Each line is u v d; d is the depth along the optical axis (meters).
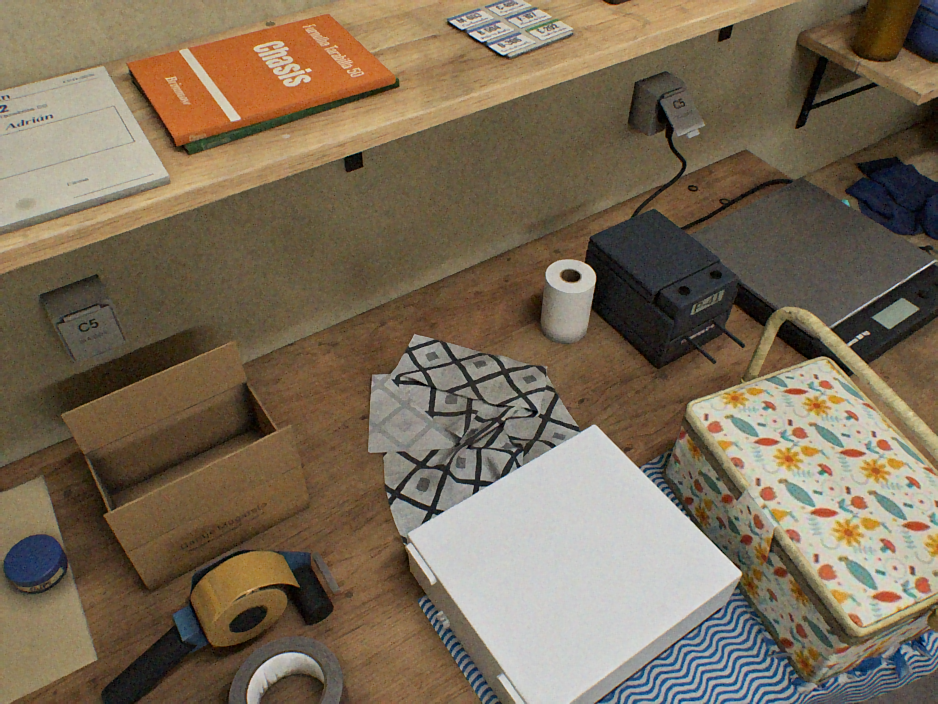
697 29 0.881
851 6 1.457
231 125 0.699
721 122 1.460
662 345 1.132
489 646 0.802
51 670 0.869
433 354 1.183
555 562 0.865
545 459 0.956
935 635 0.902
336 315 1.221
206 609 0.798
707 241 1.291
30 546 0.936
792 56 1.453
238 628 0.819
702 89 1.368
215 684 0.860
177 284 1.024
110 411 0.928
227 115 0.704
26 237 0.616
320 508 1.008
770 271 1.243
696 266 1.135
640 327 1.160
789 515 0.831
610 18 0.872
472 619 0.821
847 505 0.832
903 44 1.370
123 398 0.927
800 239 1.296
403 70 0.793
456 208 1.219
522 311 1.249
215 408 1.023
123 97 0.756
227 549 0.962
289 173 0.705
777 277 1.234
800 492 0.843
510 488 0.928
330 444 1.075
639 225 1.197
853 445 0.883
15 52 0.756
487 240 1.306
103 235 0.644
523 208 1.305
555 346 1.199
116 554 0.963
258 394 1.133
